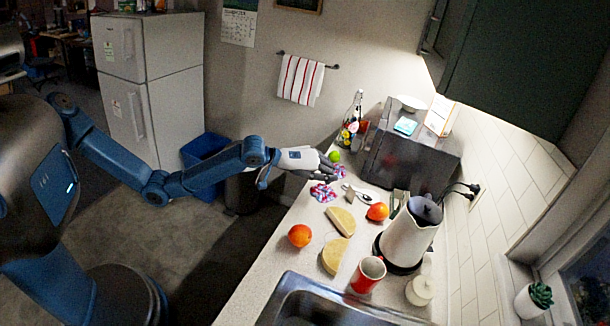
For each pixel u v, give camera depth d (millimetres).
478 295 529
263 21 1448
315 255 749
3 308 813
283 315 675
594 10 283
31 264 554
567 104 389
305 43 1430
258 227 1896
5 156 340
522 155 563
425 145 910
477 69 446
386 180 1047
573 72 357
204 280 1445
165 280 1372
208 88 1857
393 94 1390
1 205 336
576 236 367
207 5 1515
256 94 1727
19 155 379
